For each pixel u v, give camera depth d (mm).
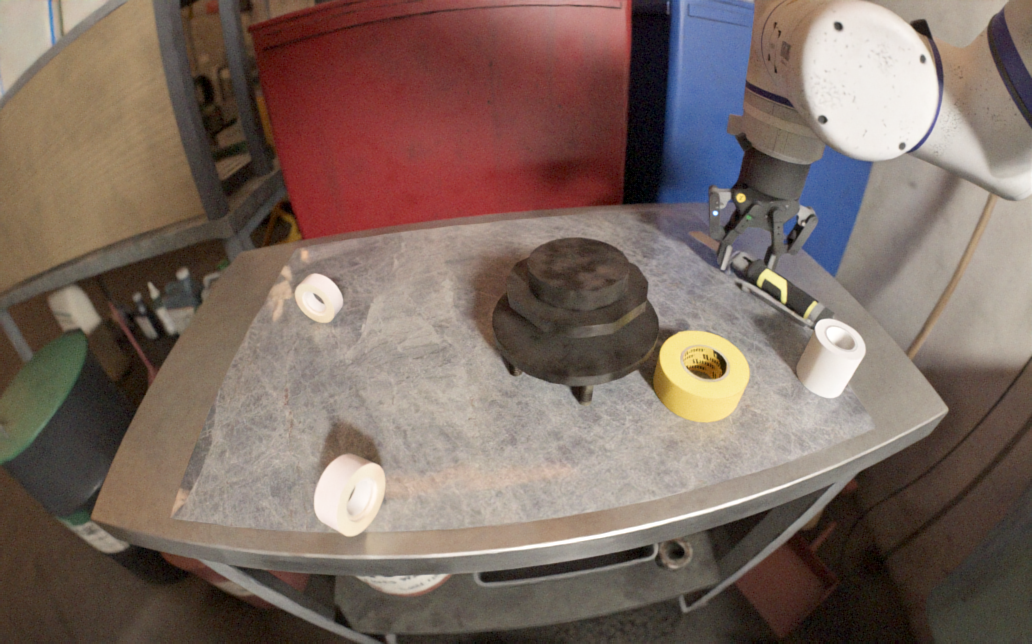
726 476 270
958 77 121
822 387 311
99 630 598
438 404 342
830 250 949
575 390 348
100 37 376
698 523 264
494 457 300
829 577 784
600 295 293
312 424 326
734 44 607
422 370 374
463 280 486
